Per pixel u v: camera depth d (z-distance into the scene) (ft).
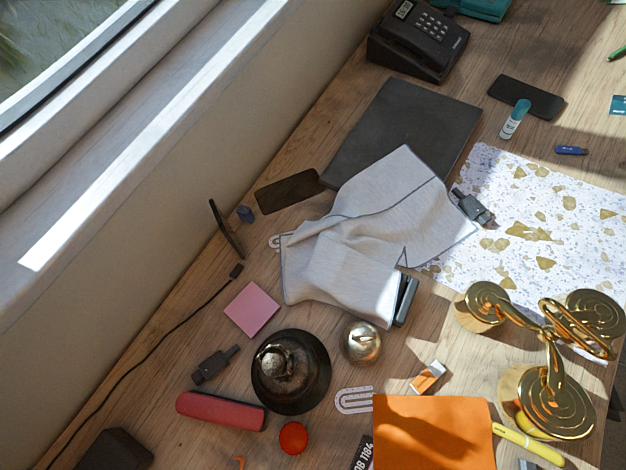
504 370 1.987
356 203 2.319
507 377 1.899
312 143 2.736
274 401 1.953
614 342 2.006
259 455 1.918
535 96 2.706
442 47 2.900
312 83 2.854
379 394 1.983
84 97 1.597
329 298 2.162
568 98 2.708
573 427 1.676
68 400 2.064
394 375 2.024
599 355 1.588
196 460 1.933
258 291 2.255
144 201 1.861
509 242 2.282
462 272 2.228
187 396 1.891
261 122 2.472
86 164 1.613
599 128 2.577
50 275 1.454
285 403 1.934
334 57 2.978
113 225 1.754
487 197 2.424
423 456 1.829
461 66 2.930
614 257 2.191
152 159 1.643
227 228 2.089
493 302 1.890
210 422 1.849
